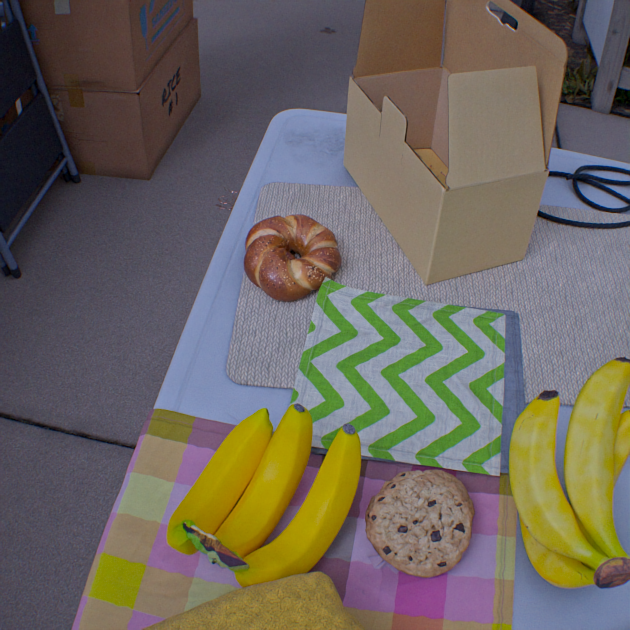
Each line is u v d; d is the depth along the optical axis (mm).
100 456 1460
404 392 681
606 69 2386
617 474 562
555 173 937
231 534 527
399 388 683
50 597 1234
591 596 550
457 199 703
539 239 845
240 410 665
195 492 564
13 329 1677
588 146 2352
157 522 581
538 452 538
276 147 949
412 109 895
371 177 843
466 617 538
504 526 595
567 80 2657
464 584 558
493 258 793
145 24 1810
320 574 506
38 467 1427
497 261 800
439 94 891
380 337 725
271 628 463
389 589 554
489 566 570
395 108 733
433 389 685
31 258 1847
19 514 1347
